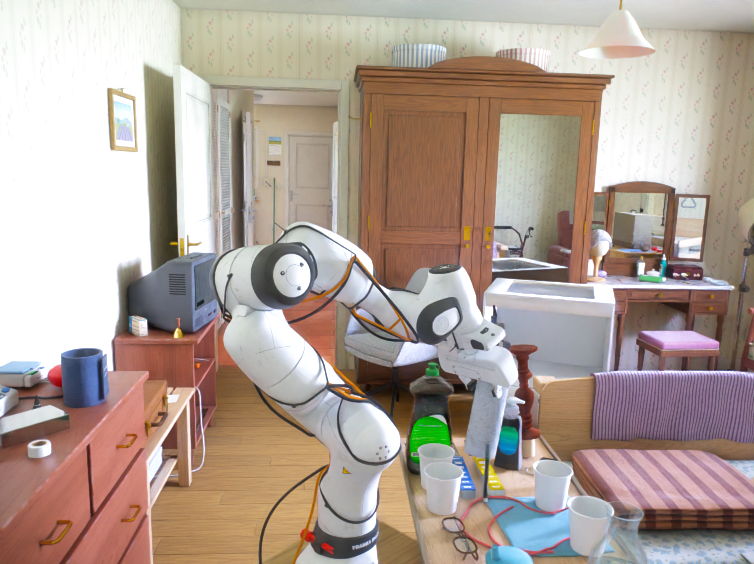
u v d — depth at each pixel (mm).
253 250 1025
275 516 2747
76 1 2571
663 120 4611
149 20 3567
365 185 3955
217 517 2727
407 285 4003
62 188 2462
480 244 4071
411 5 4019
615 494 1763
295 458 3299
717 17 4122
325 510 1169
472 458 1631
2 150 2017
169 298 3092
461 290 1311
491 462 1611
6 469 1383
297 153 10864
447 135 3938
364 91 3855
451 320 1288
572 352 3935
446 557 1210
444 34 4400
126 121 3159
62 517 1443
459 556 1214
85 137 2680
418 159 3951
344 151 4481
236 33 4305
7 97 2043
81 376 1726
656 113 4599
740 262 4843
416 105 3891
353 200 4557
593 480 1852
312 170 10932
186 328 3112
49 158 2347
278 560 1321
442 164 3967
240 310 1044
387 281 4073
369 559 1181
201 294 3203
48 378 1854
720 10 3948
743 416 2162
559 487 1358
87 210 2712
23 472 1372
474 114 3925
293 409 1084
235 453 3338
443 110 3907
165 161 3937
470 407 4075
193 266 3089
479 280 4113
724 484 1822
